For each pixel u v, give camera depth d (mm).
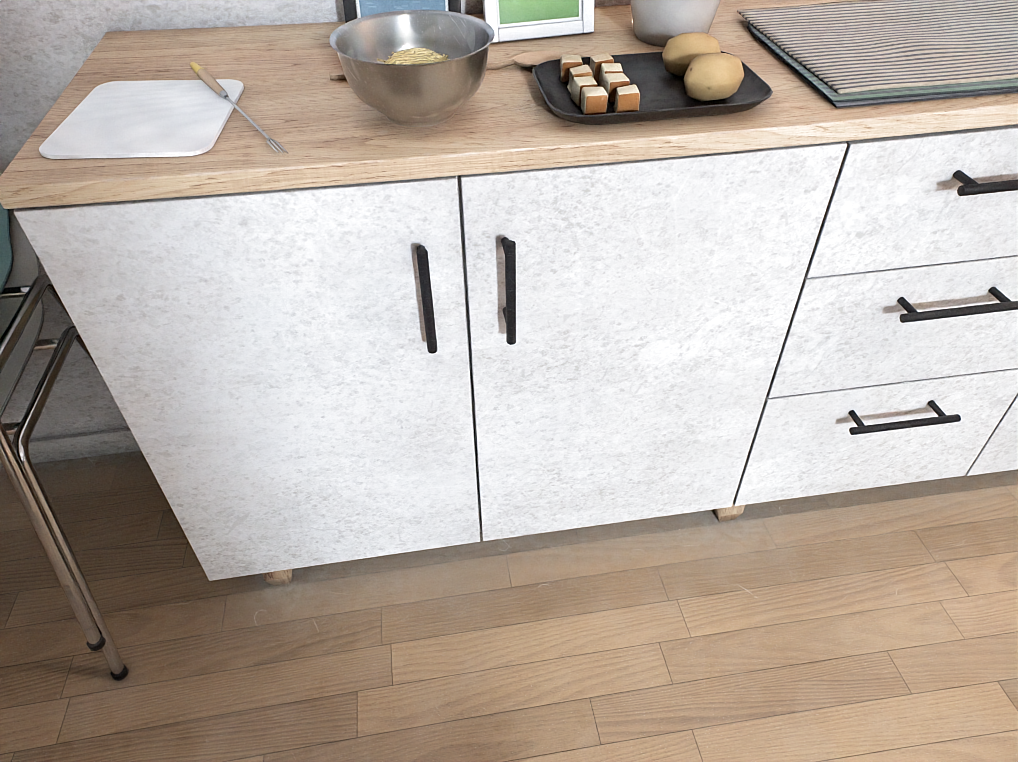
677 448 1112
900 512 1394
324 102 837
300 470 1012
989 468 1283
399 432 993
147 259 764
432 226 791
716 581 1286
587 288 881
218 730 1109
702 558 1321
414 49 787
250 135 773
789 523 1376
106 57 942
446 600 1263
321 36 1003
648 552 1331
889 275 945
